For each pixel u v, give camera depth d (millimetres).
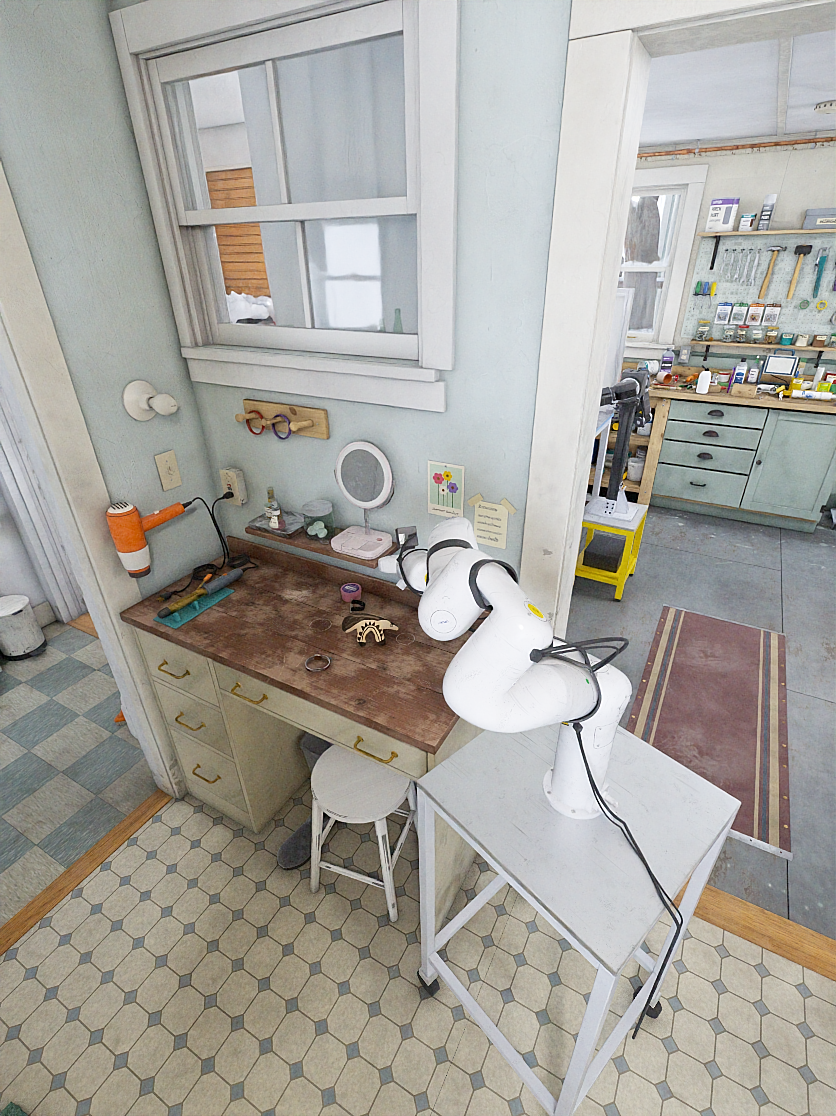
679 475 4092
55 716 2452
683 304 4103
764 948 1601
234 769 1790
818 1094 1325
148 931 1667
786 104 2672
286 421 1545
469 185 1078
